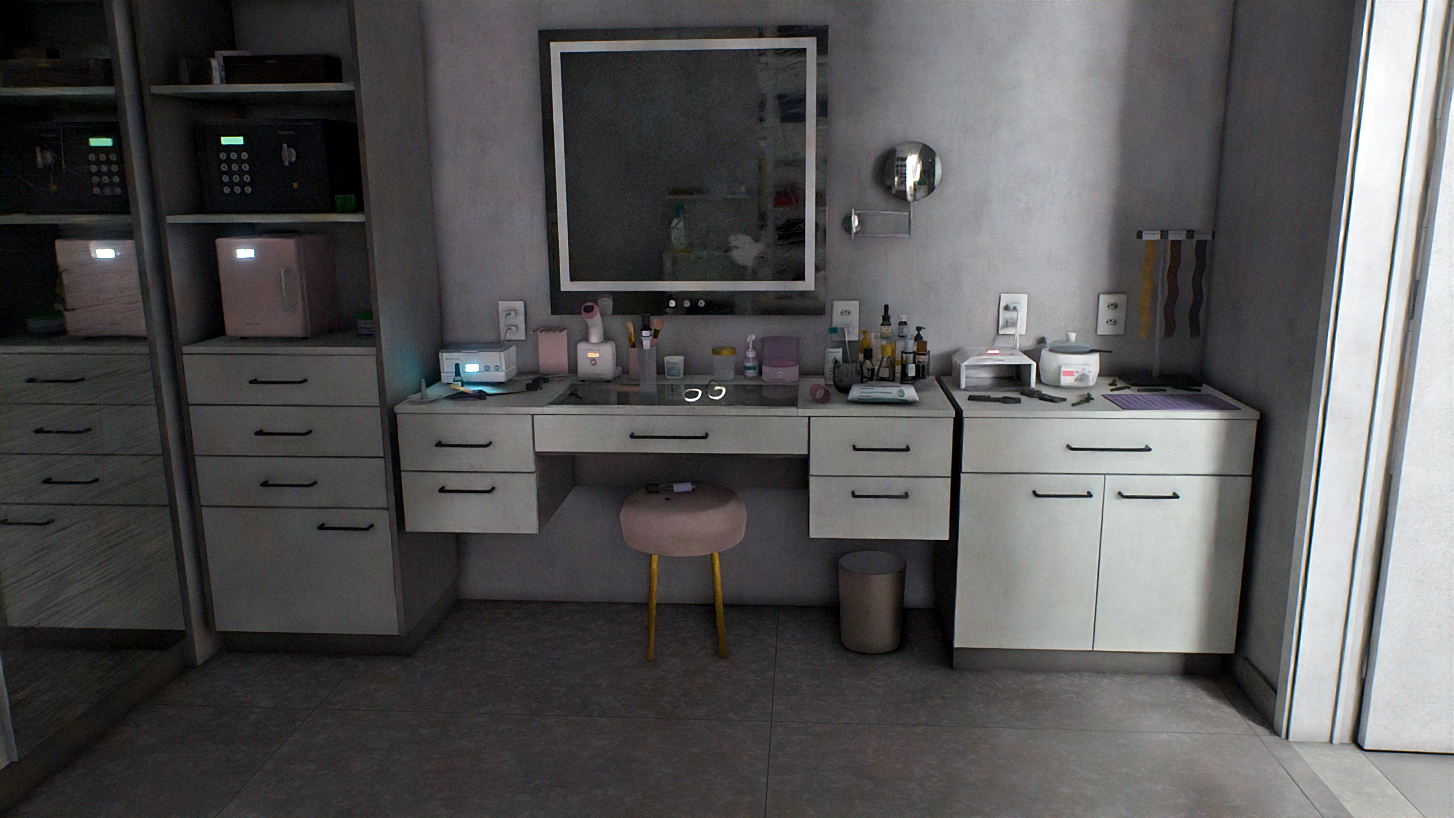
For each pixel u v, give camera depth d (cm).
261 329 292.2
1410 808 228.8
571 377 323.3
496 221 320.2
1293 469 254.9
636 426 280.6
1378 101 223.6
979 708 273.5
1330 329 235.7
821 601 339.6
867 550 334.7
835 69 303.8
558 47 304.3
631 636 318.4
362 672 296.5
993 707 273.9
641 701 278.6
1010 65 300.2
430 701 279.6
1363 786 237.2
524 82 310.7
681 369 319.5
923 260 313.8
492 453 285.1
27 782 238.8
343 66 310.2
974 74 301.4
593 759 250.9
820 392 297.4
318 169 284.4
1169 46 296.2
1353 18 228.3
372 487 289.6
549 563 343.3
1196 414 269.1
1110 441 272.5
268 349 283.7
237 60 280.1
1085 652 291.7
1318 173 243.4
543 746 256.9
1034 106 302.2
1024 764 247.2
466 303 326.4
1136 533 277.4
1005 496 277.7
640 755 252.5
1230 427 269.6
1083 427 272.2
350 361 282.2
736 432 279.0
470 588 347.2
